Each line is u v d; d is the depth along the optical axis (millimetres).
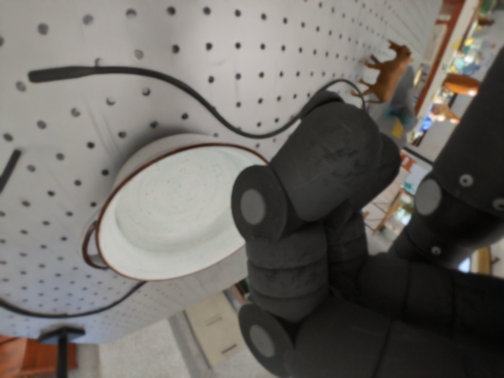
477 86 653
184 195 165
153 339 662
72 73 67
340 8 138
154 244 158
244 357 754
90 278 160
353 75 219
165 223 171
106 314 221
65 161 94
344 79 204
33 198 88
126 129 110
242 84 141
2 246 84
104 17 65
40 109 70
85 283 160
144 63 93
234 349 775
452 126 1739
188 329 876
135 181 127
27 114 66
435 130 1986
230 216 193
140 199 139
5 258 88
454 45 649
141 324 320
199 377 623
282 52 141
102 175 116
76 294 160
